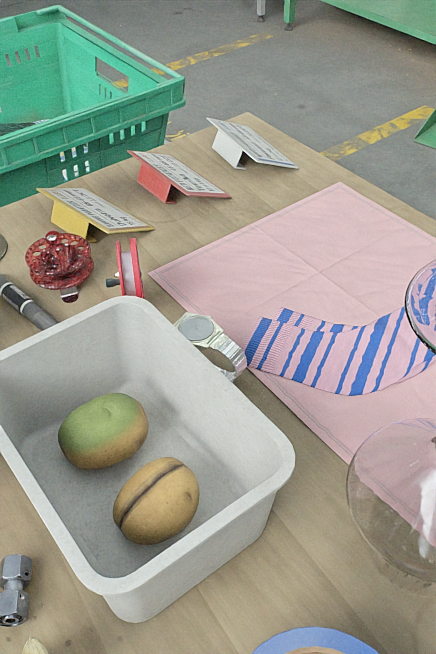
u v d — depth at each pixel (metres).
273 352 0.587
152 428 0.535
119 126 0.943
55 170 0.943
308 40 3.099
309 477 0.501
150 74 1.033
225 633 0.422
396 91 2.703
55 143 0.897
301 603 0.434
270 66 2.908
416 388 0.559
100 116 0.917
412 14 2.704
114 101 0.919
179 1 3.510
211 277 0.669
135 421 0.488
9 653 0.417
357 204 0.754
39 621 0.430
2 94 1.192
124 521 0.439
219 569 0.452
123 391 0.563
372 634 0.419
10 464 0.410
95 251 0.707
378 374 0.565
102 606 0.436
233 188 0.787
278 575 0.448
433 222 0.728
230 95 2.719
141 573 0.358
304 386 0.563
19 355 0.483
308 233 0.717
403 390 0.557
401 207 0.750
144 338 0.530
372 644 0.415
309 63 2.919
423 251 0.690
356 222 0.729
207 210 0.756
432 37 2.555
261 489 0.393
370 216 0.737
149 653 0.414
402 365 0.572
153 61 1.010
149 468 0.456
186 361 0.481
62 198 0.733
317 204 0.757
